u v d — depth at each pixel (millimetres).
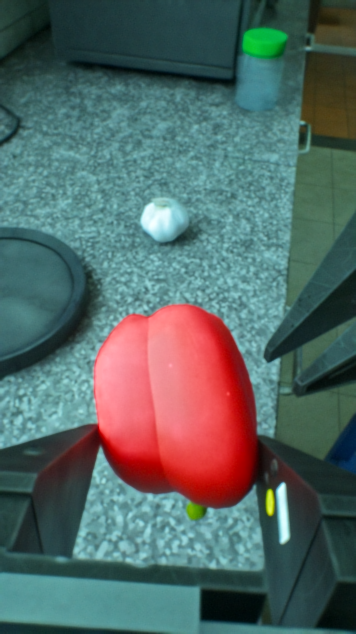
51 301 403
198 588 86
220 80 803
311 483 117
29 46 884
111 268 459
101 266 460
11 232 462
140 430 173
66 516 141
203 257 476
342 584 92
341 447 967
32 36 924
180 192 557
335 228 1941
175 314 188
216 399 170
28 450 127
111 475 315
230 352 187
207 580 87
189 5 692
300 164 2297
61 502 133
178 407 170
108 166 592
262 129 680
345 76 3137
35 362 374
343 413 1328
